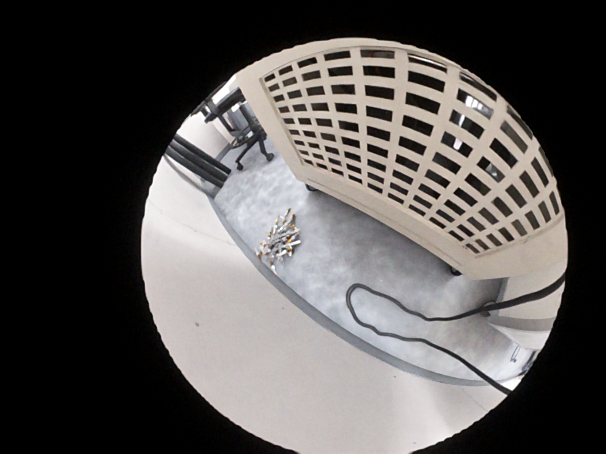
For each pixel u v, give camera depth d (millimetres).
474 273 344
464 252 302
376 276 539
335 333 415
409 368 384
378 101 120
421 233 373
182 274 125
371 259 556
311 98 145
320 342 320
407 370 362
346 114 166
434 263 529
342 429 71
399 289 519
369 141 206
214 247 330
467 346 417
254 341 177
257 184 722
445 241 325
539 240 79
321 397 138
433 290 505
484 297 464
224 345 114
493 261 235
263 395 81
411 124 299
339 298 530
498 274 249
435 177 440
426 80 191
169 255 100
